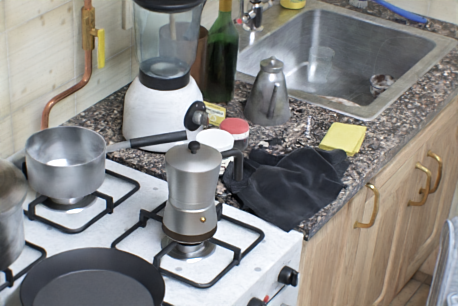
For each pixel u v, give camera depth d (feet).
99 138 6.742
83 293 5.796
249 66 8.875
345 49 9.567
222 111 7.554
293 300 6.863
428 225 9.866
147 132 7.177
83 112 7.714
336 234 7.578
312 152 7.069
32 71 7.057
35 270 5.772
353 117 7.864
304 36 9.596
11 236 5.848
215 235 6.555
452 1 9.317
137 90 7.136
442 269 8.325
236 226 6.648
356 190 7.138
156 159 7.224
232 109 7.869
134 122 7.198
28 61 6.980
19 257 6.265
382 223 8.500
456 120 9.289
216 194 6.901
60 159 6.934
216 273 6.235
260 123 7.682
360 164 7.309
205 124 7.204
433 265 10.760
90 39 7.246
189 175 5.956
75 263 5.938
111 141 7.392
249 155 7.252
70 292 5.797
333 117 7.848
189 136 7.259
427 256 10.291
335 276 8.017
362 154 7.423
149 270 5.846
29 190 6.864
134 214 6.699
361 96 9.262
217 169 6.024
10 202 5.713
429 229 9.959
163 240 6.467
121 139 7.422
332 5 9.564
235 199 6.864
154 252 6.376
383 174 8.014
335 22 9.504
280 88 7.592
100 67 7.328
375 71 9.501
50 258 5.850
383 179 8.056
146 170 7.134
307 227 6.642
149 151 7.307
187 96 7.132
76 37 7.341
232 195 6.901
